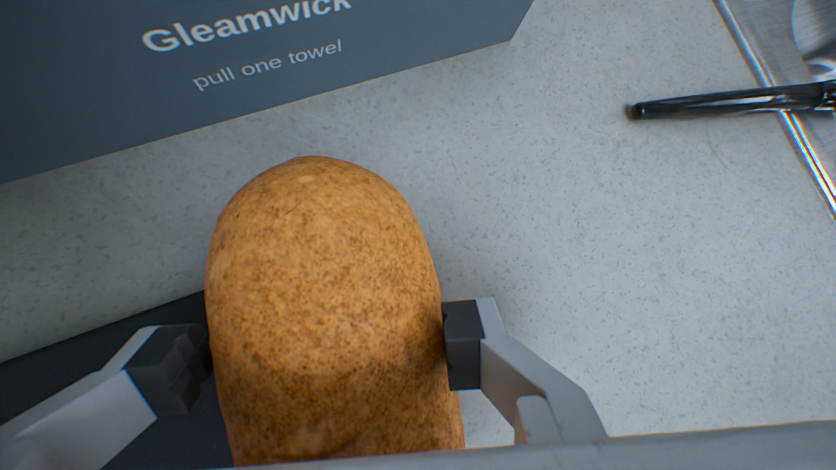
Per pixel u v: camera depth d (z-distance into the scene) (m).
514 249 0.167
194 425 0.130
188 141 0.152
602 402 0.160
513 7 0.161
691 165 0.191
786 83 0.208
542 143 0.179
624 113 0.191
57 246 0.137
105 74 0.111
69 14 0.090
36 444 0.069
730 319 0.178
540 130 0.180
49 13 0.088
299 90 0.157
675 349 0.170
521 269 0.165
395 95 0.171
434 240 0.161
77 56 0.102
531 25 0.191
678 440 0.052
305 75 0.149
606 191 0.180
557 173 0.178
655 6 0.208
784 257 0.190
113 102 0.122
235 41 0.118
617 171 0.183
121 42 0.103
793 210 0.197
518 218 0.170
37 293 0.133
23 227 0.137
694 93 0.201
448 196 0.166
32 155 0.130
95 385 0.081
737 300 0.181
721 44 0.210
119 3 0.093
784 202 0.197
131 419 0.088
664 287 0.175
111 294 0.137
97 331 0.131
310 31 0.127
